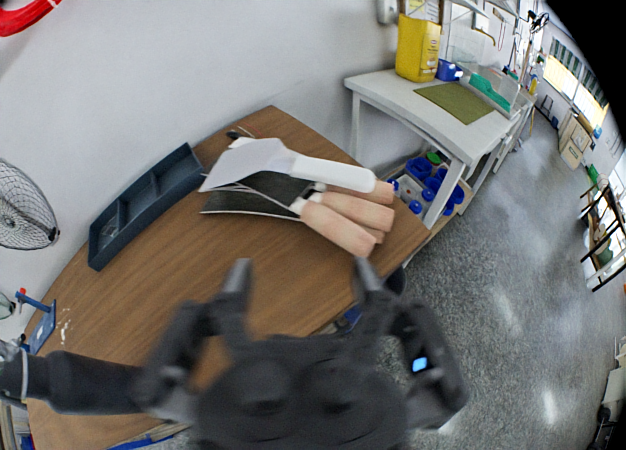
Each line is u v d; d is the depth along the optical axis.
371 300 0.108
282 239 0.345
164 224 0.423
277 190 0.312
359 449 0.050
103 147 0.380
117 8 0.145
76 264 0.475
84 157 0.361
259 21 0.327
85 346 0.356
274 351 0.085
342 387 0.060
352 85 0.541
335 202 0.277
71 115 0.265
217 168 0.355
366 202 0.262
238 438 0.057
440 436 0.728
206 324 0.112
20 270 0.377
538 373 0.579
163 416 0.075
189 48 0.319
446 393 0.056
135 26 0.207
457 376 0.059
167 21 0.237
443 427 0.743
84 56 0.186
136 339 0.334
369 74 0.547
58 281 0.481
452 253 1.077
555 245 0.773
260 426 0.060
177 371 0.086
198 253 0.371
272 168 0.285
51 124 0.239
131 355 0.324
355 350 0.074
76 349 0.360
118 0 0.129
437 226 0.922
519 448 0.444
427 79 0.481
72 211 0.429
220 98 0.468
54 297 0.459
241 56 0.395
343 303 0.287
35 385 0.103
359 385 0.060
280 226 0.355
